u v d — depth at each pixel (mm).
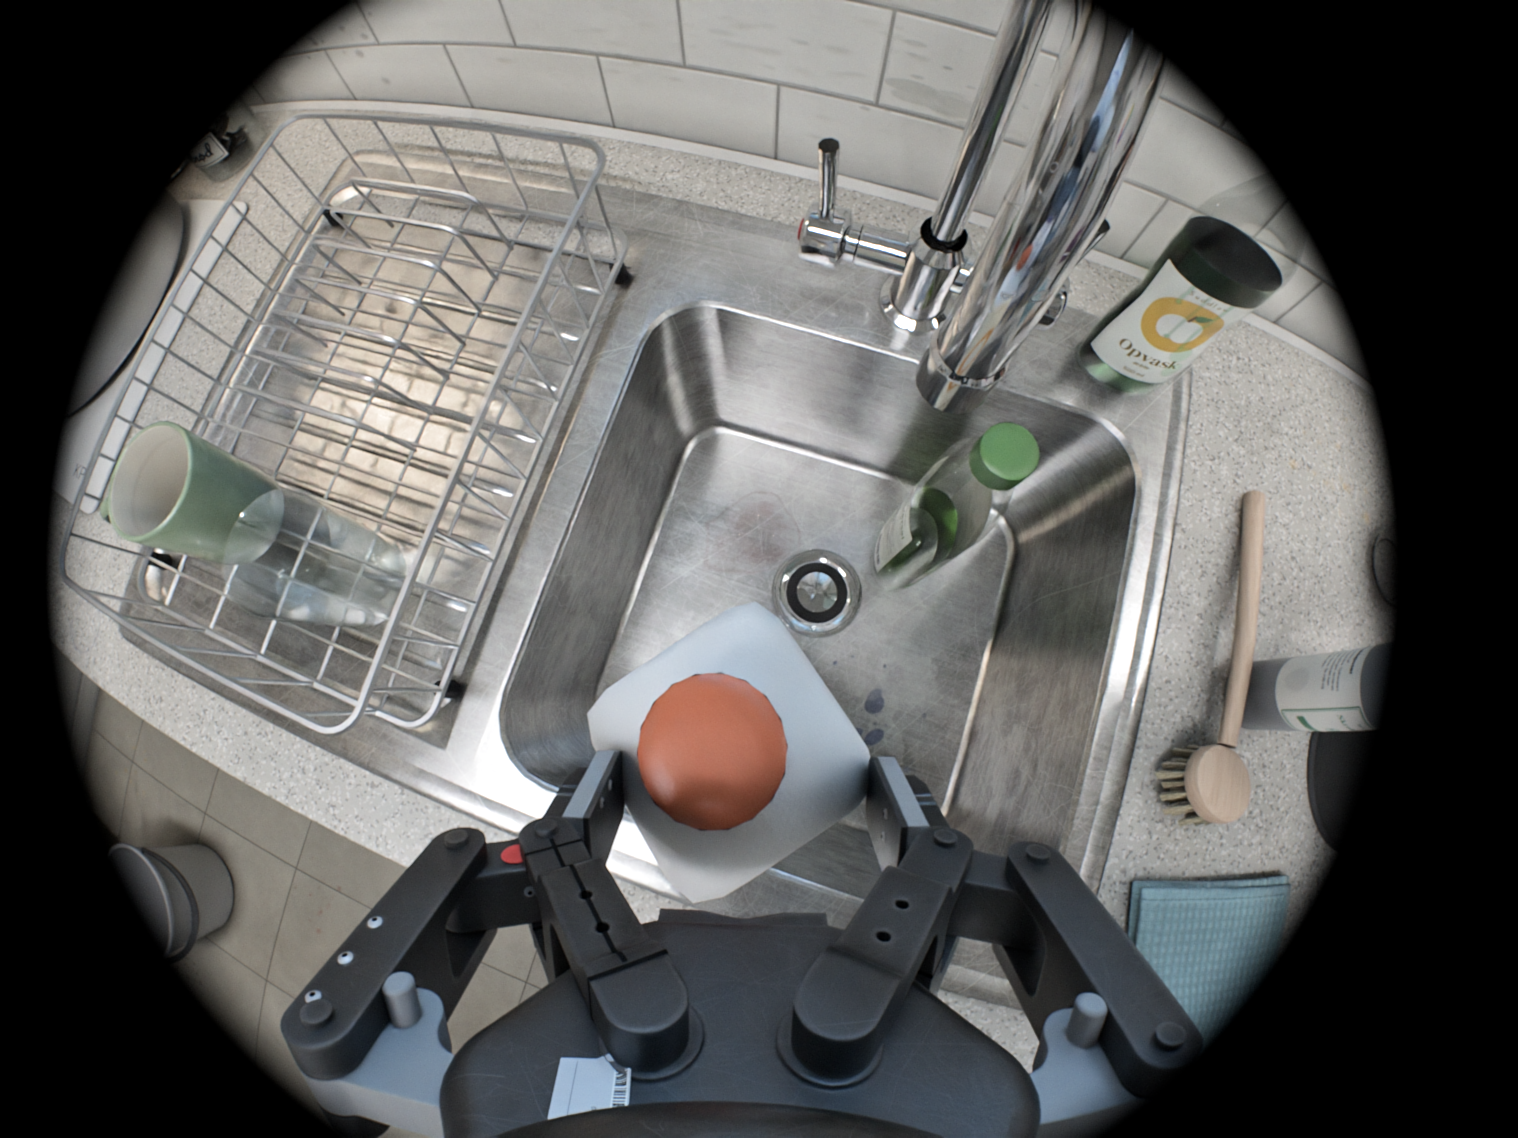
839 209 385
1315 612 381
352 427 450
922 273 379
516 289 467
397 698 406
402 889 105
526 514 426
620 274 450
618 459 466
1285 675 321
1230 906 334
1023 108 355
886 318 435
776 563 597
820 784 160
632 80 434
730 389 558
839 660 575
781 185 470
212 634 399
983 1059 72
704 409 592
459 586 420
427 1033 82
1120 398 418
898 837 132
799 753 158
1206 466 407
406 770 388
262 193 507
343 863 1237
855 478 610
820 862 413
